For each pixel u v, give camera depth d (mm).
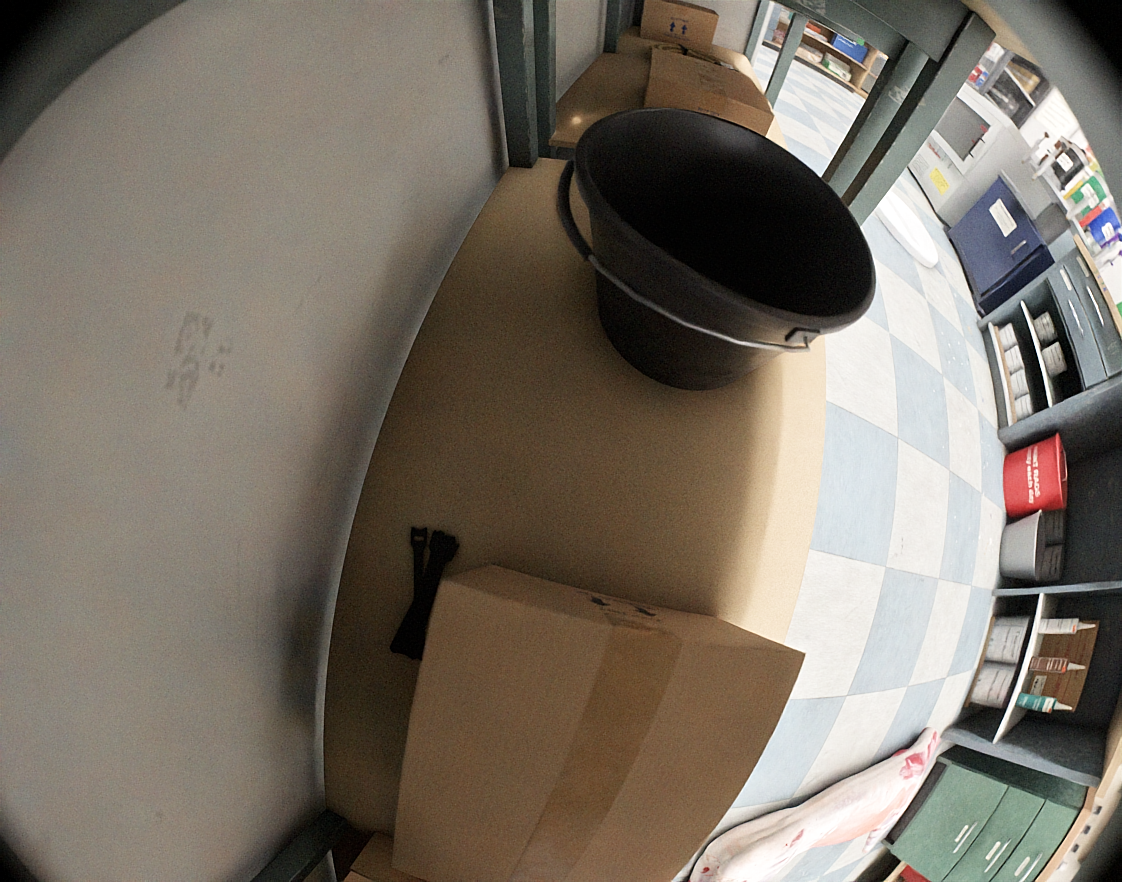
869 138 267
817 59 1218
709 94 428
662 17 611
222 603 235
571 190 537
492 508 452
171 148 55
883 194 300
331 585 451
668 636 240
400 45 168
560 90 635
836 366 724
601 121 269
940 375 735
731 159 332
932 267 830
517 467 460
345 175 245
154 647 133
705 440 466
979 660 552
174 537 174
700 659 235
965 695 529
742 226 418
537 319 492
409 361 483
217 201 126
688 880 488
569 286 501
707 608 431
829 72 1260
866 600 633
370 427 480
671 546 444
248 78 68
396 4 107
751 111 431
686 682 232
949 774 335
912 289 791
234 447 240
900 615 620
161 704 119
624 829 206
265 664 299
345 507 460
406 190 352
